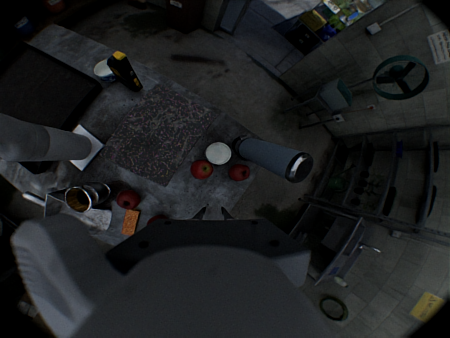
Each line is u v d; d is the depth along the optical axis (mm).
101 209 277
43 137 128
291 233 1468
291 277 51
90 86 257
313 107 1663
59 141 167
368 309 448
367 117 1207
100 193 257
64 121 219
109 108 294
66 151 191
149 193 354
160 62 999
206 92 1192
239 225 105
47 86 196
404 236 673
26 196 164
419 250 478
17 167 179
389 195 882
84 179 281
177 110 361
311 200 1833
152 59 967
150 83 327
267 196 1516
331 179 1656
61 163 250
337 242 947
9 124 66
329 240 1028
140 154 335
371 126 1272
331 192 1791
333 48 757
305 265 53
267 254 57
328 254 1223
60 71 204
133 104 318
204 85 1178
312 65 1062
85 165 273
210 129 405
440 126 521
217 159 411
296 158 220
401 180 986
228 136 426
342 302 655
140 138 332
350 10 3295
